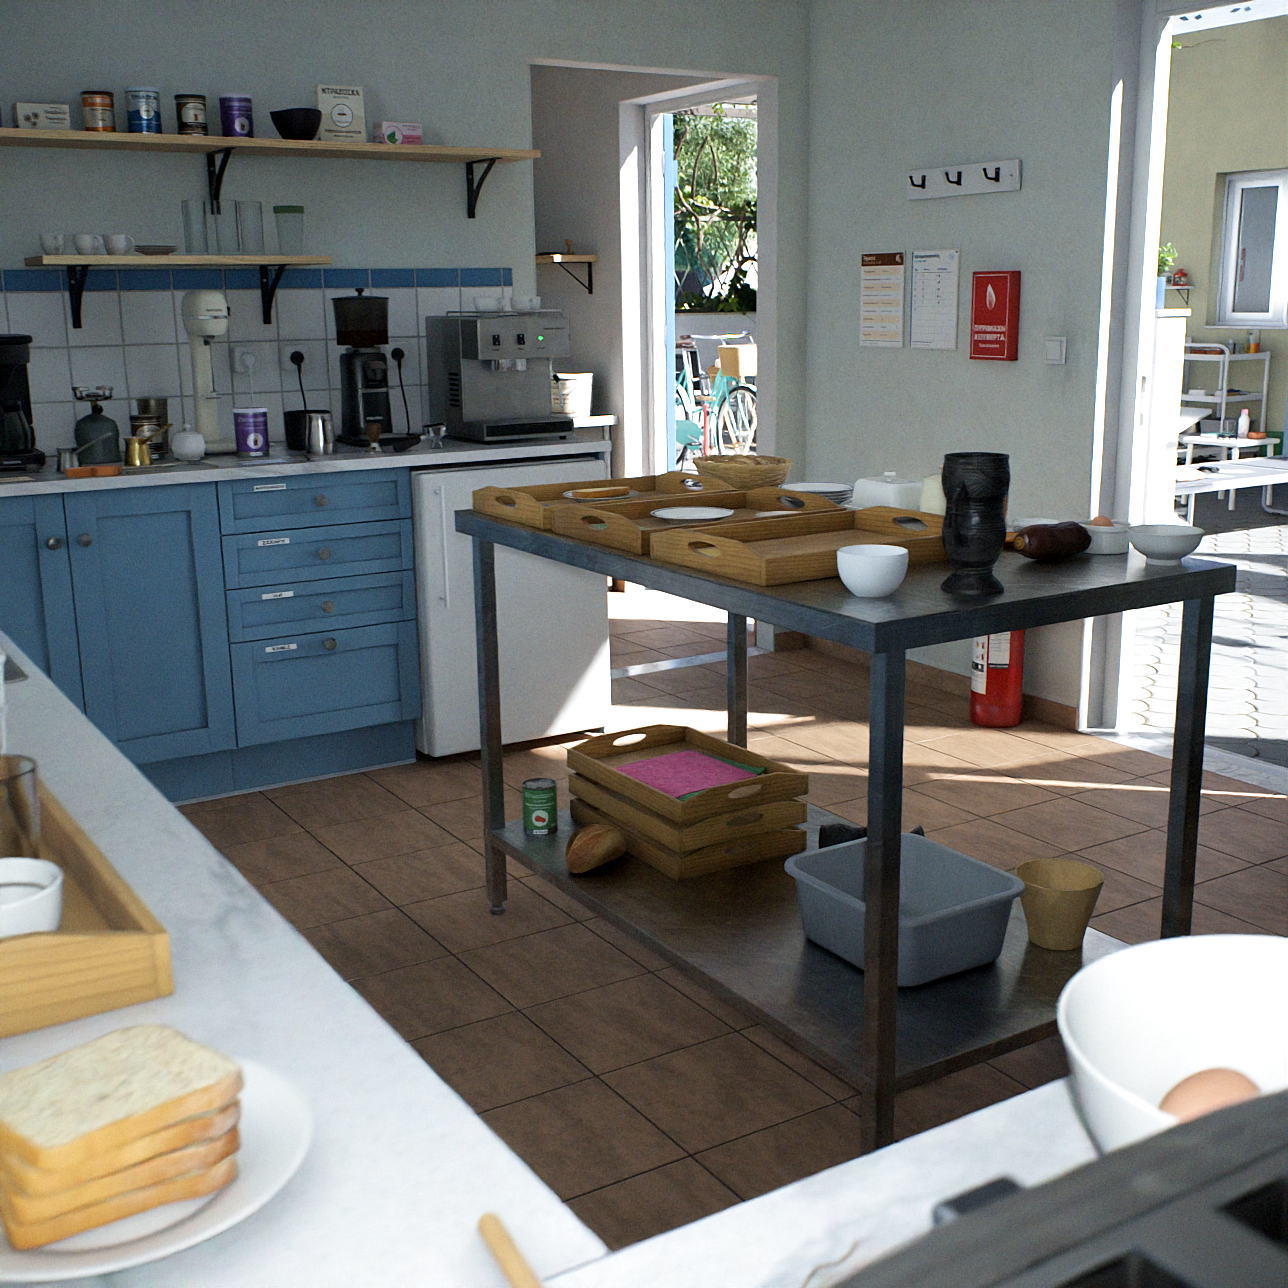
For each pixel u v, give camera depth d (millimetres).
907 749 4514
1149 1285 384
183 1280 680
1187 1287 373
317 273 4547
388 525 4206
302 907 3411
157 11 4186
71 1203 689
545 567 4431
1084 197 4385
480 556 3160
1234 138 11326
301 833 3880
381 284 4658
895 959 2201
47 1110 707
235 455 4219
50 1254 681
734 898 2914
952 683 5124
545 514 2877
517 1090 2615
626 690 5226
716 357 15676
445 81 4655
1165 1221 395
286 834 3879
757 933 2754
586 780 3365
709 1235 707
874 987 2204
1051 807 3995
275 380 4541
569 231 6928
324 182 4517
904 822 3898
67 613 3797
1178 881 2527
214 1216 699
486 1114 2539
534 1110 2550
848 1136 2459
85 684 3853
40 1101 714
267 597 4061
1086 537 2500
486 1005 2928
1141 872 3545
